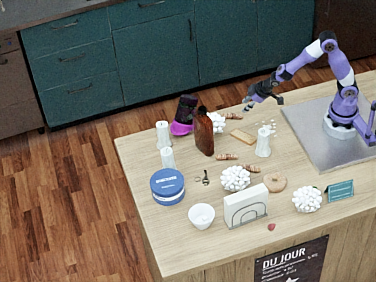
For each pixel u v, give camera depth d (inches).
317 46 76.94
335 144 87.35
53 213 127.39
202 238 77.99
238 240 77.60
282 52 148.25
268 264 84.14
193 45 136.79
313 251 86.17
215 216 80.28
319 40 76.82
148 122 145.00
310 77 154.48
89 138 142.14
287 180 84.02
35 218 126.61
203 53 139.66
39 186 132.63
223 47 140.42
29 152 139.87
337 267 93.89
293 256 85.06
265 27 140.20
